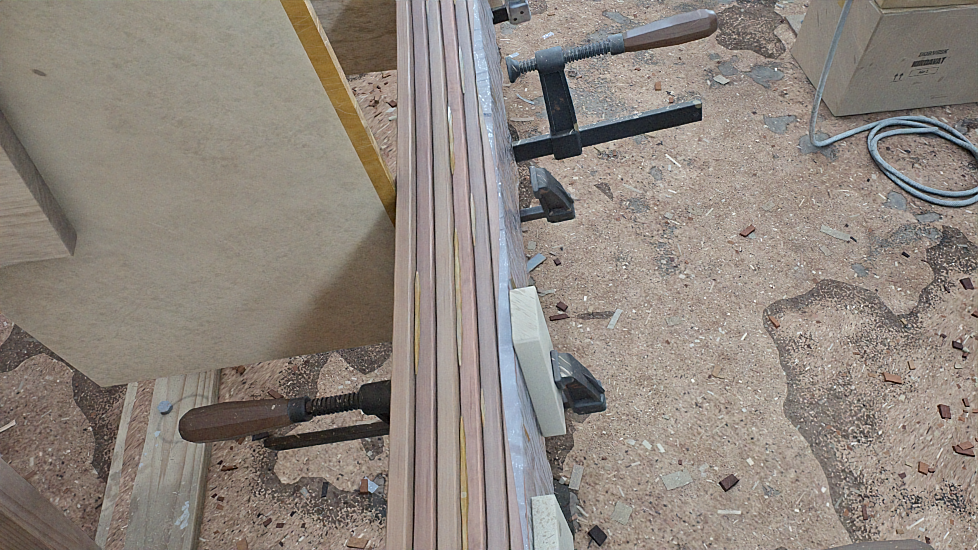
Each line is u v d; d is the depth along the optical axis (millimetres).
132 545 1079
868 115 1759
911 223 1550
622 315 1396
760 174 1632
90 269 590
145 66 466
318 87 502
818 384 1308
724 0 2046
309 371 1312
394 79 1794
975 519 1163
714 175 1628
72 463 1202
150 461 1158
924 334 1375
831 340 1362
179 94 486
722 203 1577
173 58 465
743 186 1609
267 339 704
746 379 1316
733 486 1195
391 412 480
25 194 494
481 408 514
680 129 1718
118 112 487
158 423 1197
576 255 1484
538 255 1478
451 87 707
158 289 623
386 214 608
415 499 456
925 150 1688
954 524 1155
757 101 1784
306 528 1144
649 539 1141
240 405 638
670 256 1486
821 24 1756
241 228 588
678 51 1901
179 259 601
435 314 544
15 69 451
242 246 603
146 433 1186
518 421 514
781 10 2021
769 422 1266
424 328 528
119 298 622
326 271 647
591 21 1976
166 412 1204
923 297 1433
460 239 597
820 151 1680
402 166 610
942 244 1516
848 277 1460
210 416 635
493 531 464
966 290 1436
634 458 1222
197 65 472
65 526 835
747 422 1265
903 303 1423
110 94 476
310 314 688
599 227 1530
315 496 1175
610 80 1825
